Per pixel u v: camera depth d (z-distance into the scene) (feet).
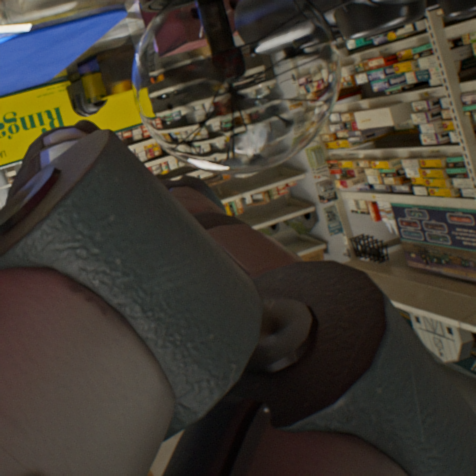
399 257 8.907
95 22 1.703
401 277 7.867
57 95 3.151
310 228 11.298
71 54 2.218
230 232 0.199
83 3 10.583
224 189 11.715
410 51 6.907
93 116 3.213
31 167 0.174
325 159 8.880
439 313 6.709
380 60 7.233
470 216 6.819
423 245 7.686
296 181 11.806
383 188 8.128
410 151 7.402
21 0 3.599
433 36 6.430
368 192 8.784
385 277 8.062
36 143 0.250
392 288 7.698
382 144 8.734
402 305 7.238
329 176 9.036
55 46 1.920
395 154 7.671
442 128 6.777
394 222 8.151
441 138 6.765
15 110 3.062
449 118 6.645
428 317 7.051
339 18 0.859
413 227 7.768
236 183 11.971
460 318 6.449
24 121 3.073
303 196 11.715
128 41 2.799
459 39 6.546
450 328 6.747
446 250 7.326
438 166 6.892
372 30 0.818
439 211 7.253
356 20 0.828
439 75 6.560
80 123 0.264
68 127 0.263
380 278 8.096
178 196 0.259
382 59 7.197
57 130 0.257
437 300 6.978
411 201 7.635
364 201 8.652
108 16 1.669
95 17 1.640
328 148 8.965
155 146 10.954
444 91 6.641
